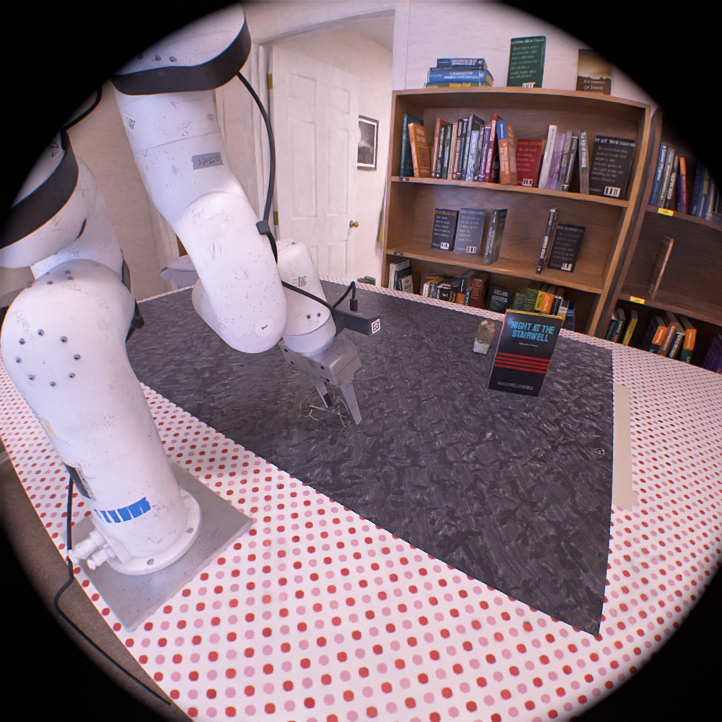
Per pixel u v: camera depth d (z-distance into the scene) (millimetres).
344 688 283
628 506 472
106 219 310
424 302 1245
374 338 949
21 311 209
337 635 325
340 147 2483
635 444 597
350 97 2377
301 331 443
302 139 2162
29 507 1340
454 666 302
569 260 1290
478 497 487
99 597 328
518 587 371
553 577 381
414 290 1772
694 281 1125
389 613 346
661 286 1198
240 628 323
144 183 287
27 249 200
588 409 690
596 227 1242
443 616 345
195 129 266
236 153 2020
